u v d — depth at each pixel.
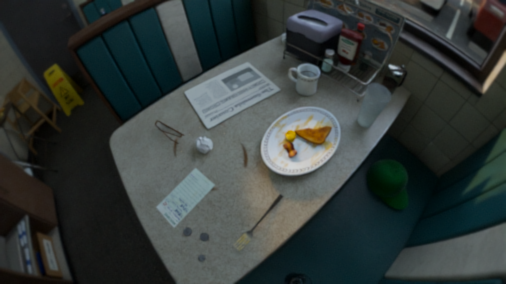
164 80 1.157
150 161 0.620
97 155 1.518
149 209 0.527
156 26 0.921
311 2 0.764
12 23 0.911
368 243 0.690
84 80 2.081
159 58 1.049
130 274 0.977
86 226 1.139
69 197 1.269
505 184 0.298
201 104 0.746
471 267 0.248
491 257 0.209
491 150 0.456
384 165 0.795
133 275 0.975
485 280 0.183
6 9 0.758
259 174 0.586
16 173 0.807
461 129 0.645
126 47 0.873
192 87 0.815
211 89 0.790
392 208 0.762
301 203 0.531
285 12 1.113
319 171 0.582
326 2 0.784
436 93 0.683
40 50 1.384
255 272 0.662
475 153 0.570
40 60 1.445
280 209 0.524
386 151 0.929
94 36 0.745
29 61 1.326
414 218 0.720
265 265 0.676
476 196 0.420
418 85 0.742
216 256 0.456
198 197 0.549
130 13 0.772
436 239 0.481
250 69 0.852
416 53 0.669
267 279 0.643
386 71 0.846
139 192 0.557
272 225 0.500
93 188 1.330
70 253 0.991
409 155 0.905
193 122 0.707
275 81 0.811
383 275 0.605
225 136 0.666
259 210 0.525
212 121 0.696
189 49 1.149
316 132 0.631
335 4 0.760
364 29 0.733
